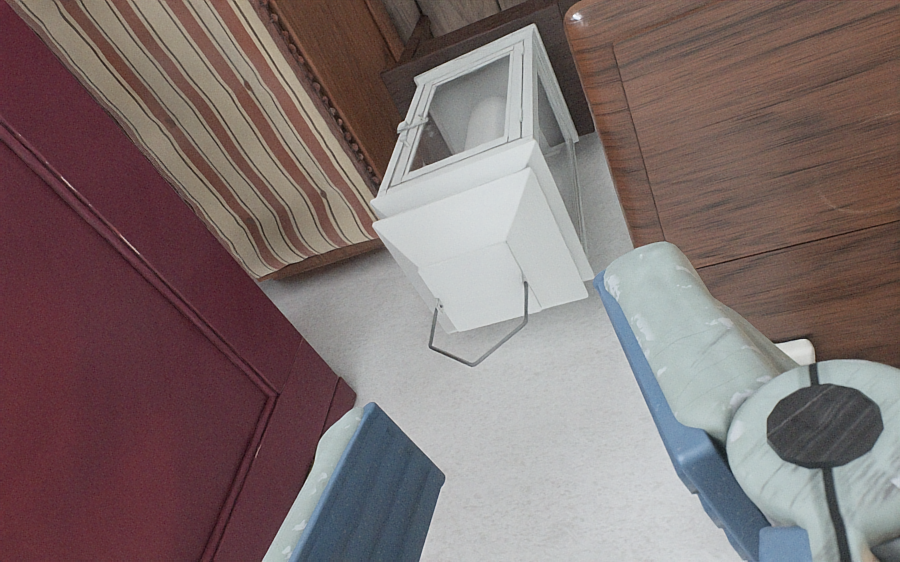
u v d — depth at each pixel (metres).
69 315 0.458
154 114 0.849
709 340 0.059
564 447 0.597
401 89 0.949
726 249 0.280
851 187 0.250
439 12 1.173
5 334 0.411
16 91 0.453
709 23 0.211
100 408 0.462
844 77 0.219
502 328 0.770
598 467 0.564
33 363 0.424
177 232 0.570
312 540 0.082
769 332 0.314
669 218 0.271
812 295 0.293
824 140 0.237
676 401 0.054
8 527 0.384
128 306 0.509
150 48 0.777
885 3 0.200
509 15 0.947
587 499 0.545
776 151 0.242
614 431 0.586
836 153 0.240
